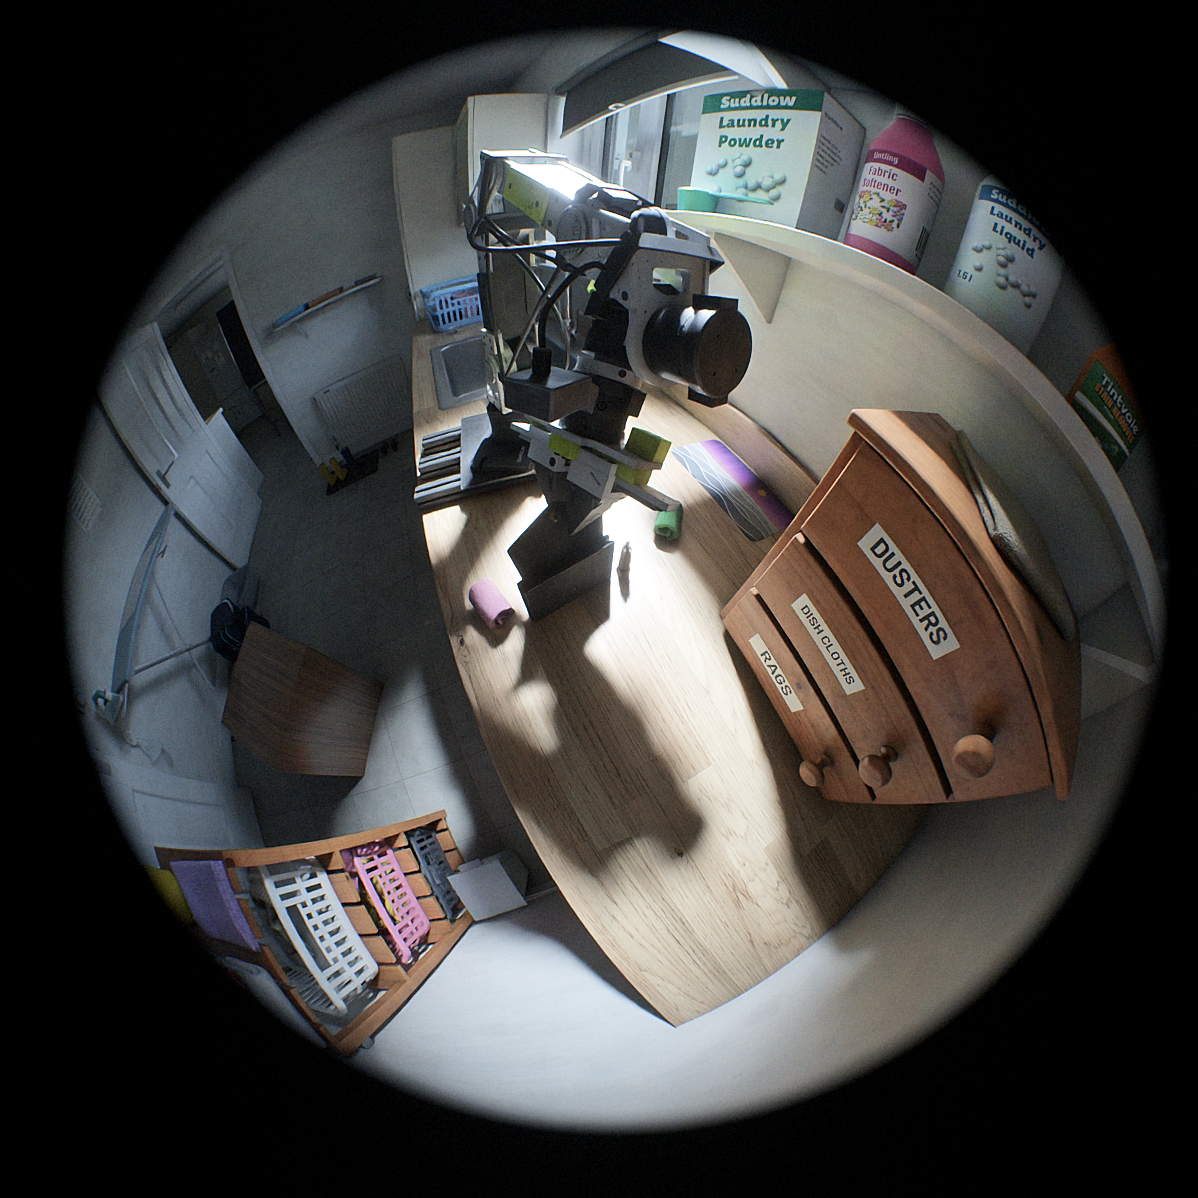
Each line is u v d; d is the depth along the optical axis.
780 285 0.323
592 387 0.205
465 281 1.101
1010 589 0.086
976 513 0.114
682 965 0.181
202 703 0.649
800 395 0.422
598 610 0.406
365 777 0.909
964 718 0.117
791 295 0.326
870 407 0.323
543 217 0.142
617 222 0.109
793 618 0.270
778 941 0.189
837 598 0.215
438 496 0.470
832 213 0.147
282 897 0.204
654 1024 0.131
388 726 1.039
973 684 0.111
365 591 1.334
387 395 1.671
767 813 0.285
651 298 0.153
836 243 0.121
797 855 0.254
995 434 0.169
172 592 0.592
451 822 0.889
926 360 0.211
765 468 0.547
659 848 0.266
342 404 1.494
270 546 1.413
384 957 0.220
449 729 1.075
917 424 0.165
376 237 0.779
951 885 0.107
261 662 0.630
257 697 0.571
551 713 0.337
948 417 0.222
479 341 0.928
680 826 0.280
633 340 0.170
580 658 0.373
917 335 0.202
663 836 0.273
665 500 0.234
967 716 0.114
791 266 0.290
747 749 0.326
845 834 0.261
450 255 0.932
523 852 0.868
